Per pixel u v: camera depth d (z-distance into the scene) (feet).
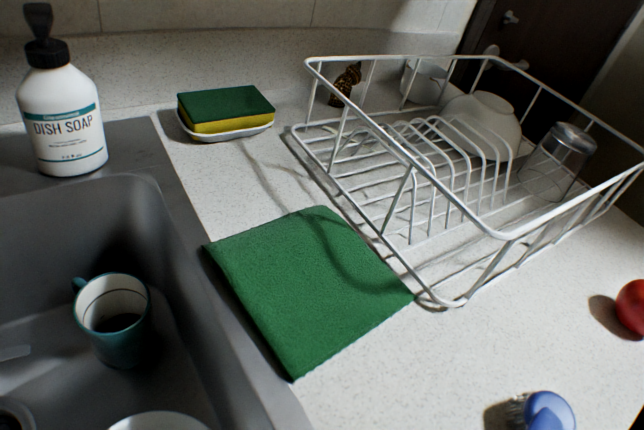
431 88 2.200
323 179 1.557
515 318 1.247
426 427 0.926
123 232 1.486
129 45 1.459
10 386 1.278
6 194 1.138
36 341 1.417
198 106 1.521
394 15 2.156
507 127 1.857
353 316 1.083
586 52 3.828
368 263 1.248
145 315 1.306
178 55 1.604
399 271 1.291
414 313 1.179
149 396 1.384
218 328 1.030
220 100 1.588
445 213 1.494
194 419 1.187
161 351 1.522
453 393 1.008
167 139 1.529
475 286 1.149
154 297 1.690
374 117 2.034
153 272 1.647
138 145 1.453
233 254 1.130
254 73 1.883
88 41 1.362
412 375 1.025
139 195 1.380
